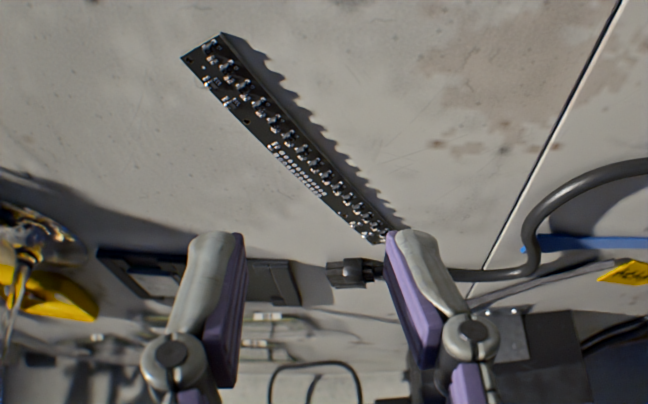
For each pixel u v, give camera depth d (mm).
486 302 295
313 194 151
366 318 284
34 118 81
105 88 85
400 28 100
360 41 100
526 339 324
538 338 328
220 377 61
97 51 75
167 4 74
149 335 255
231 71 93
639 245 251
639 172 167
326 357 372
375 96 118
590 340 447
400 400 357
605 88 133
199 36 85
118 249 153
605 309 381
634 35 115
